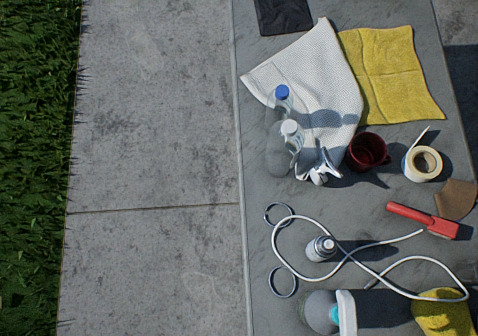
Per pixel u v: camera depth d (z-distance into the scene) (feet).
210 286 5.354
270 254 3.089
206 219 5.635
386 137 3.405
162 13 6.725
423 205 3.222
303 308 2.614
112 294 5.315
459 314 2.781
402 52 3.651
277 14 3.773
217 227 5.601
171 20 6.683
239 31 3.729
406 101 3.498
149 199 5.720
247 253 3.087
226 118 6.131
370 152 3.348
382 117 3.446
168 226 5.601
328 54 3.607
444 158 3.349
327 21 3.684
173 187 5.779
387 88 3.534
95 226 5.594
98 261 5.446
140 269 5.417
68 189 5.782
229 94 6.261
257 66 3.605
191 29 6.631
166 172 5.850
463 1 6.846
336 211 3.200
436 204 3.209
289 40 3.702
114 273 5.398
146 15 6.710
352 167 3.233
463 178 3.296
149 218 5.634
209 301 5.295
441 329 2.753
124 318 5.223
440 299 2.773
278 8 3.794
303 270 3.054
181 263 5.444
